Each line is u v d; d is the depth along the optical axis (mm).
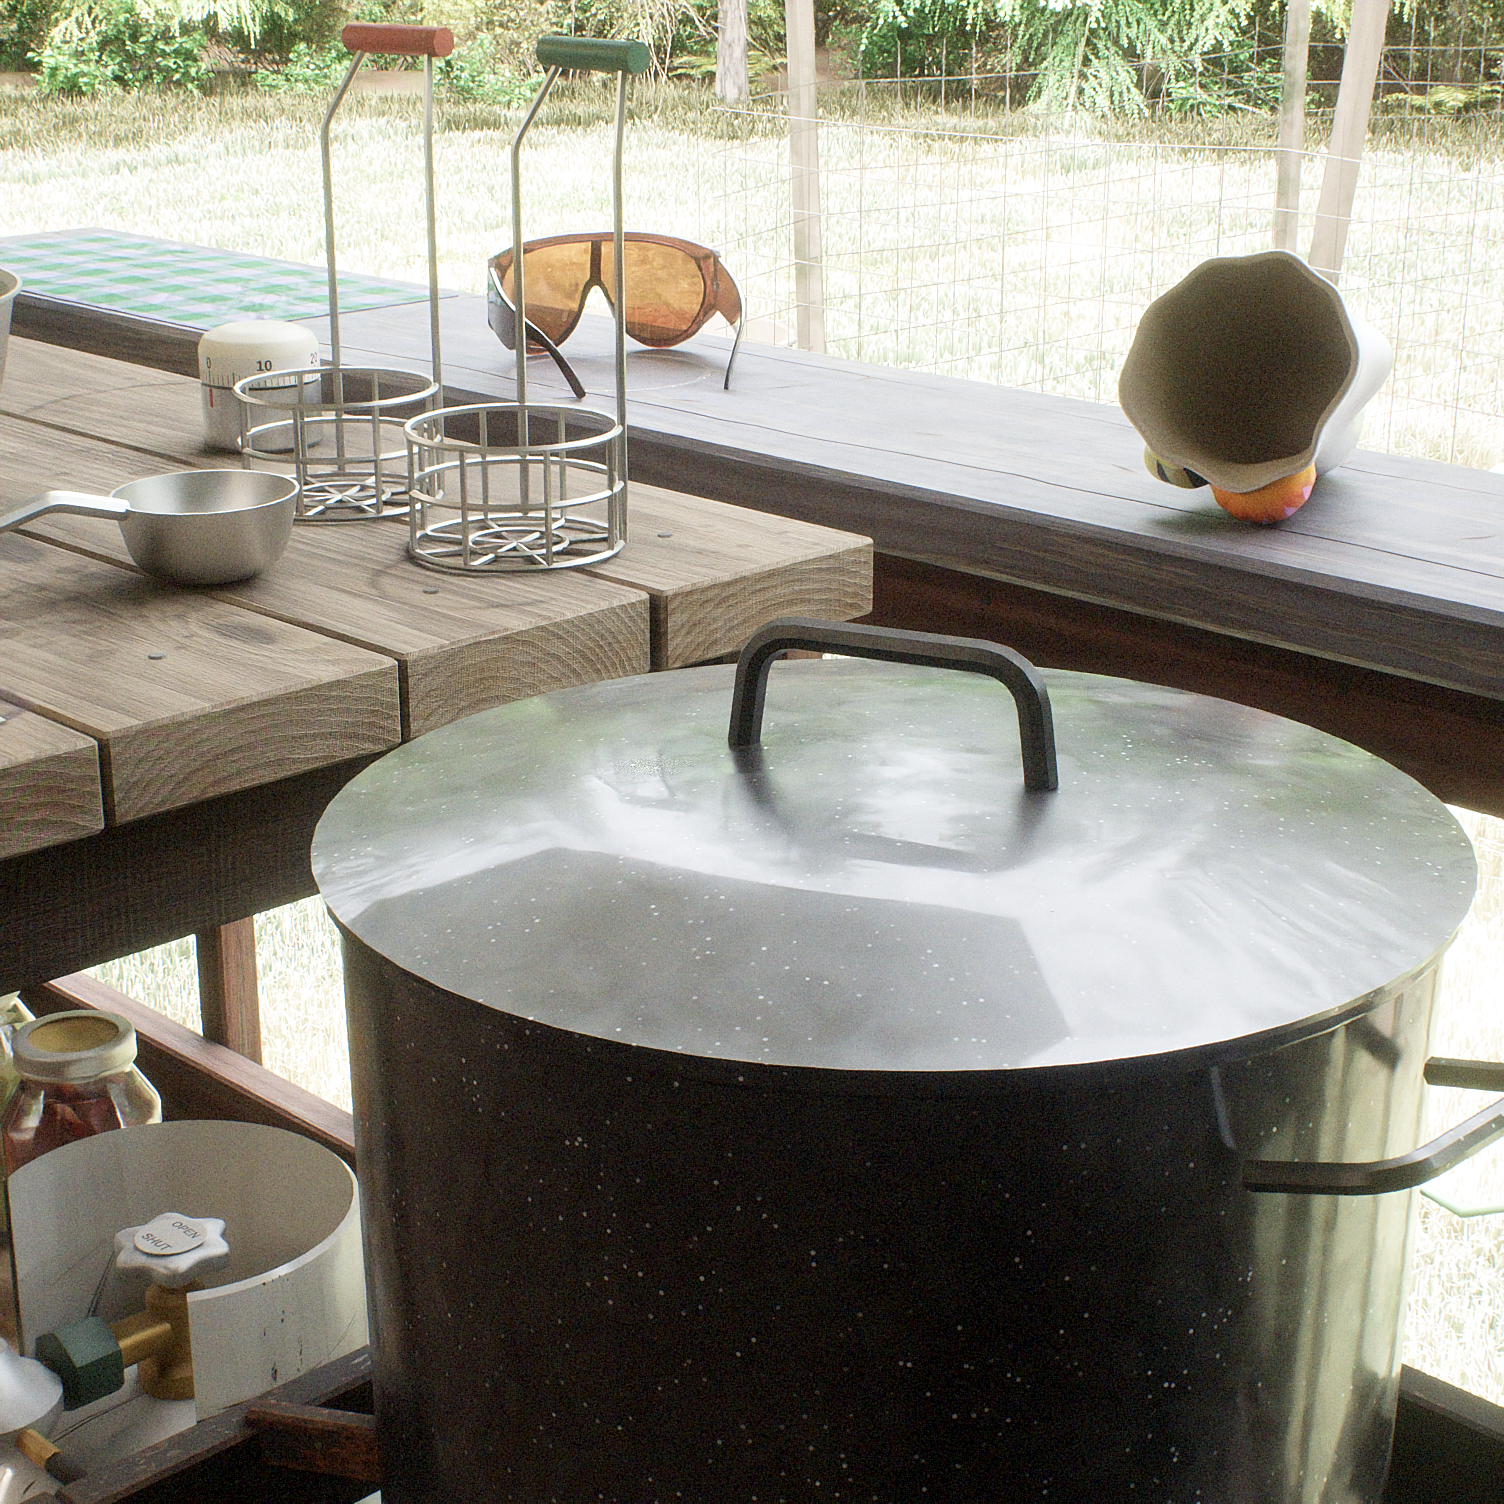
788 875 749
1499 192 16157
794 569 1181
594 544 1204
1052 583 1260
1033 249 13825
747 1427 719
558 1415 747
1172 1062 684
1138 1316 713
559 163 16925
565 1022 696
